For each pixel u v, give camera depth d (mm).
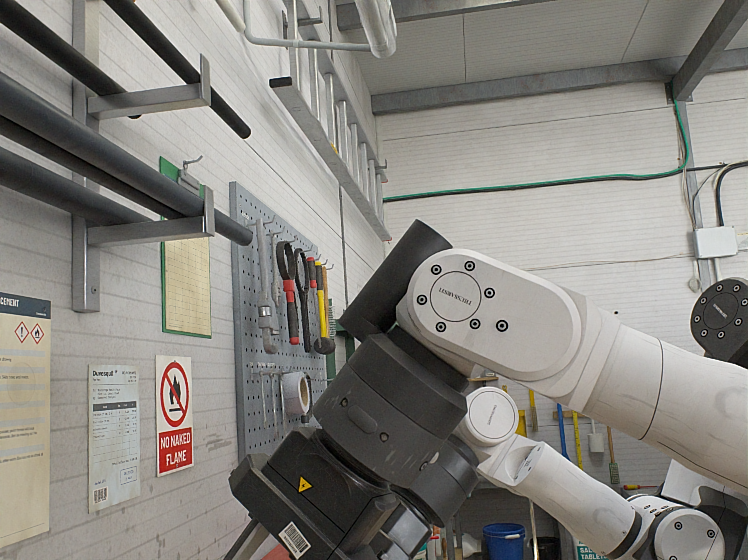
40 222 907
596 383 417
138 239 965
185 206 912
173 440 1233
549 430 4260
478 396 769
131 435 1088
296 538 445
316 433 467
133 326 1130
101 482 992
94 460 979
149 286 1199
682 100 4406
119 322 1086
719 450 393
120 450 1051
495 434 757
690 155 4353
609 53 4245
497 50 4109
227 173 1651
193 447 1321
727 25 3465
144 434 1135
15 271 848
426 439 439
